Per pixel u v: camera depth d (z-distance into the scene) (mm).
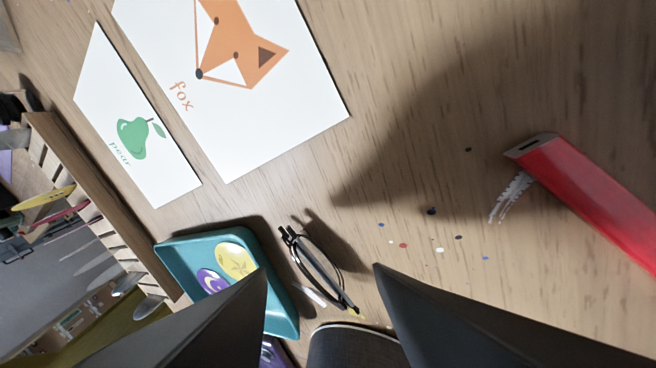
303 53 82
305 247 112
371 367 122
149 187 190
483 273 92
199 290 238
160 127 143
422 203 90
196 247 200
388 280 65
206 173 146
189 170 151
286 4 77
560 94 59
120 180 214
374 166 92
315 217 121
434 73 69
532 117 64
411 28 66
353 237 115
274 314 189
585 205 63
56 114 207
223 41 94
